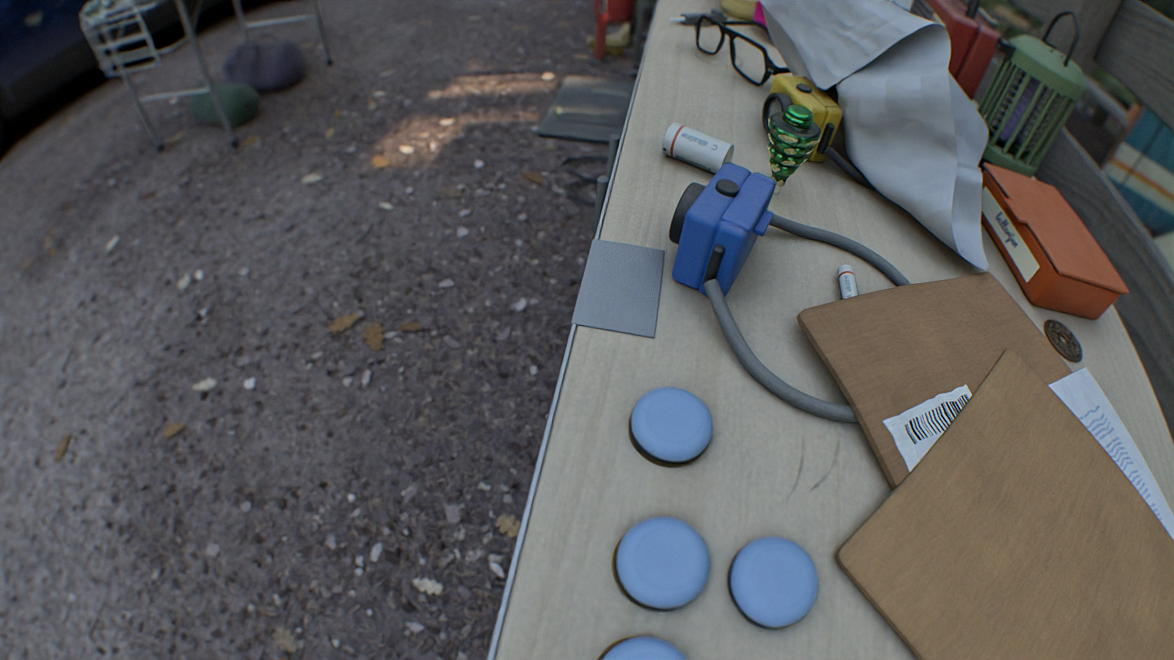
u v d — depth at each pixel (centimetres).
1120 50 33.0
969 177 29.8
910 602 18.1
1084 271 26.6
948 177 29.1
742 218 24.4
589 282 28.3
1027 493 20.6
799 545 20.4
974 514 20.1
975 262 30.0
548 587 19.4
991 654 16.5
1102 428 23.3
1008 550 19.0
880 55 31.1
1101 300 27.5
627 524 20.9
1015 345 26.8
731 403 24.3
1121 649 15.5
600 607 19.0
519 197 144.0
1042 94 34.7
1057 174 48.5
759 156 37.3
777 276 29.4
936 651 16.9
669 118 40.0
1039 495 20.6
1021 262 30.4
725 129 39.5
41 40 172.9
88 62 210.4
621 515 21.1
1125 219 36.9
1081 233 29.6
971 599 17.9
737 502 21.5
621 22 239.9
